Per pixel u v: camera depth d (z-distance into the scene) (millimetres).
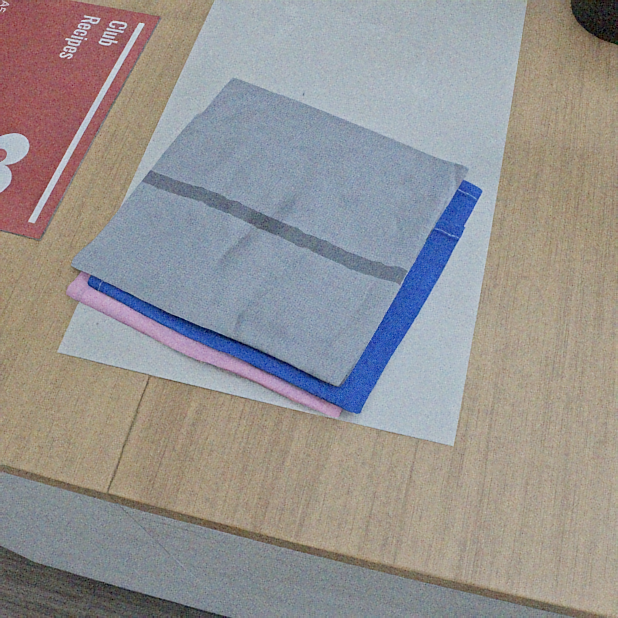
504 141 524
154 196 496
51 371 448
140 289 455
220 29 573
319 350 429
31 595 1236
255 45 565
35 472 421
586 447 427
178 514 416
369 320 444
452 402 438
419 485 418
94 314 464
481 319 464
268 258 467
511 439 429
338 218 480
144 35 569
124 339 456
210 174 498
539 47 567
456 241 477
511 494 415
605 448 427
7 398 440
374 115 534
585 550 401
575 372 448
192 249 470
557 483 418
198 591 851
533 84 550
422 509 412
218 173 497
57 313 466
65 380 446
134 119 535
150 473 421
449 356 451
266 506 413
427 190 494
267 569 530
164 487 417
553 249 486
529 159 519
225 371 447
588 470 421
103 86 546
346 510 412
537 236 491
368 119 532
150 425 433
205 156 508
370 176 498
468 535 405
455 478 419
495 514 410
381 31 572
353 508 412
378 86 546
